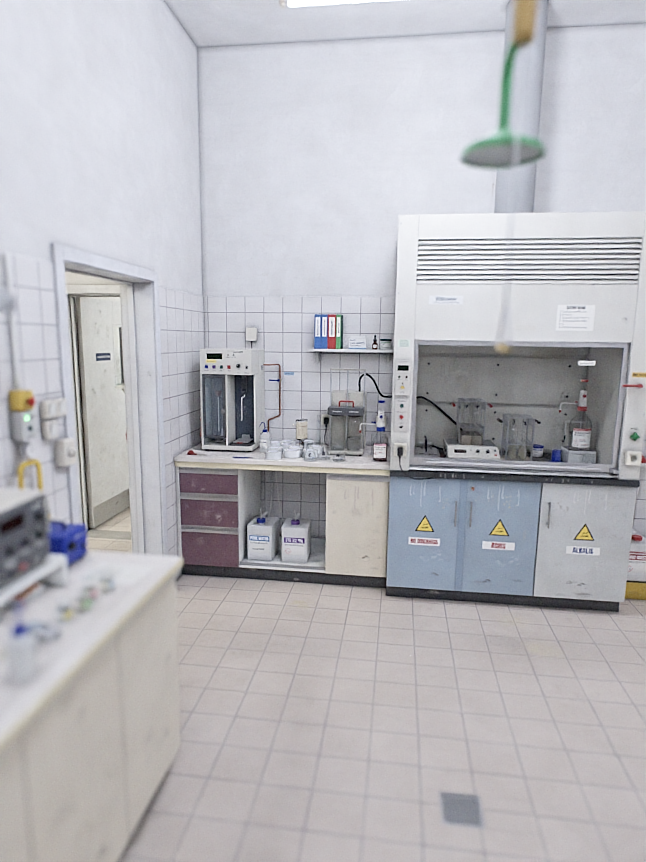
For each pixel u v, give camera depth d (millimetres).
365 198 4173
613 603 3682
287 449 4020
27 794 1320
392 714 2651
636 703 2754
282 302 4374
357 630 3413
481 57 3918
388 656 3136
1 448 2235
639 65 3801
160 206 3625
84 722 1556
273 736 2495
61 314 2572
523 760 2370
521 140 1610
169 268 3799
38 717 1343
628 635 3395
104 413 5260
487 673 2988
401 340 3492
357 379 4397
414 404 3587
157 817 2066
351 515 3885
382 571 3923
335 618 3556
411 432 3620
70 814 1502
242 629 3408
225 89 4175
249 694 2786
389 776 2274
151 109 3450
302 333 4393
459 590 3723
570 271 3308
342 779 2255
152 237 3526
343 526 3906
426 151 4065
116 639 1721
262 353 4327
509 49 1586
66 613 1637
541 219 3275
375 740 2478
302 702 2730
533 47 3490
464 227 3337
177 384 3985
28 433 2311
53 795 1422
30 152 2358
